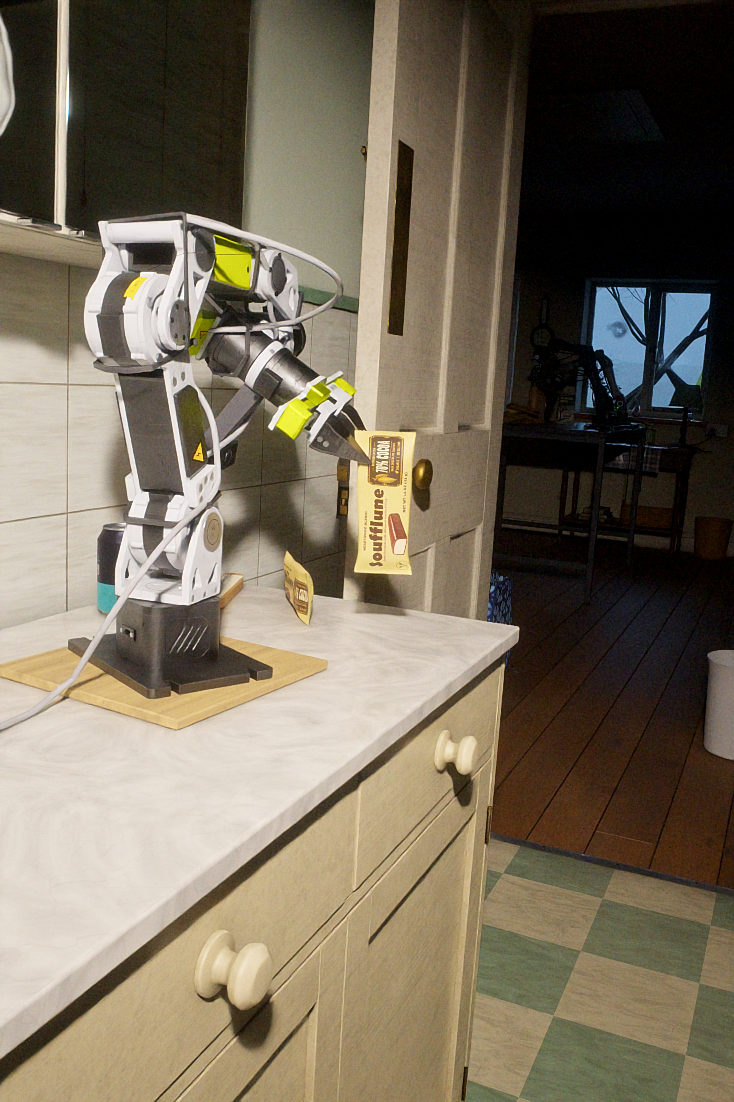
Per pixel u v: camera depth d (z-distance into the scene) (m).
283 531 1.645
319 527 1.769
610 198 6.388
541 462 7.415
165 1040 0.568
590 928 1.979
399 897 0.934
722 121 4.451
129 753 0.723
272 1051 0.710
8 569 1.069
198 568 0.881
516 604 4.986
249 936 0.651
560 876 2.191
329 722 0.815
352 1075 0.875
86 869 0.551
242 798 0.658
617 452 6.637
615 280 7.122
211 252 0.835
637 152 5.134
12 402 1.044
